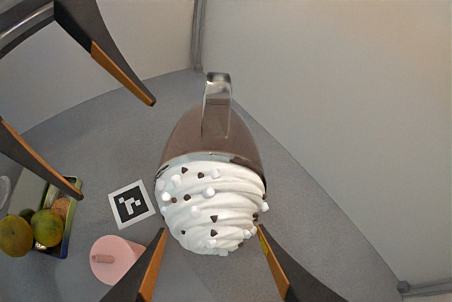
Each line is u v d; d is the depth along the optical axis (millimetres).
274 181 413
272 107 456
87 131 392
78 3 62
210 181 101
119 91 515
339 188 378
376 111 245
